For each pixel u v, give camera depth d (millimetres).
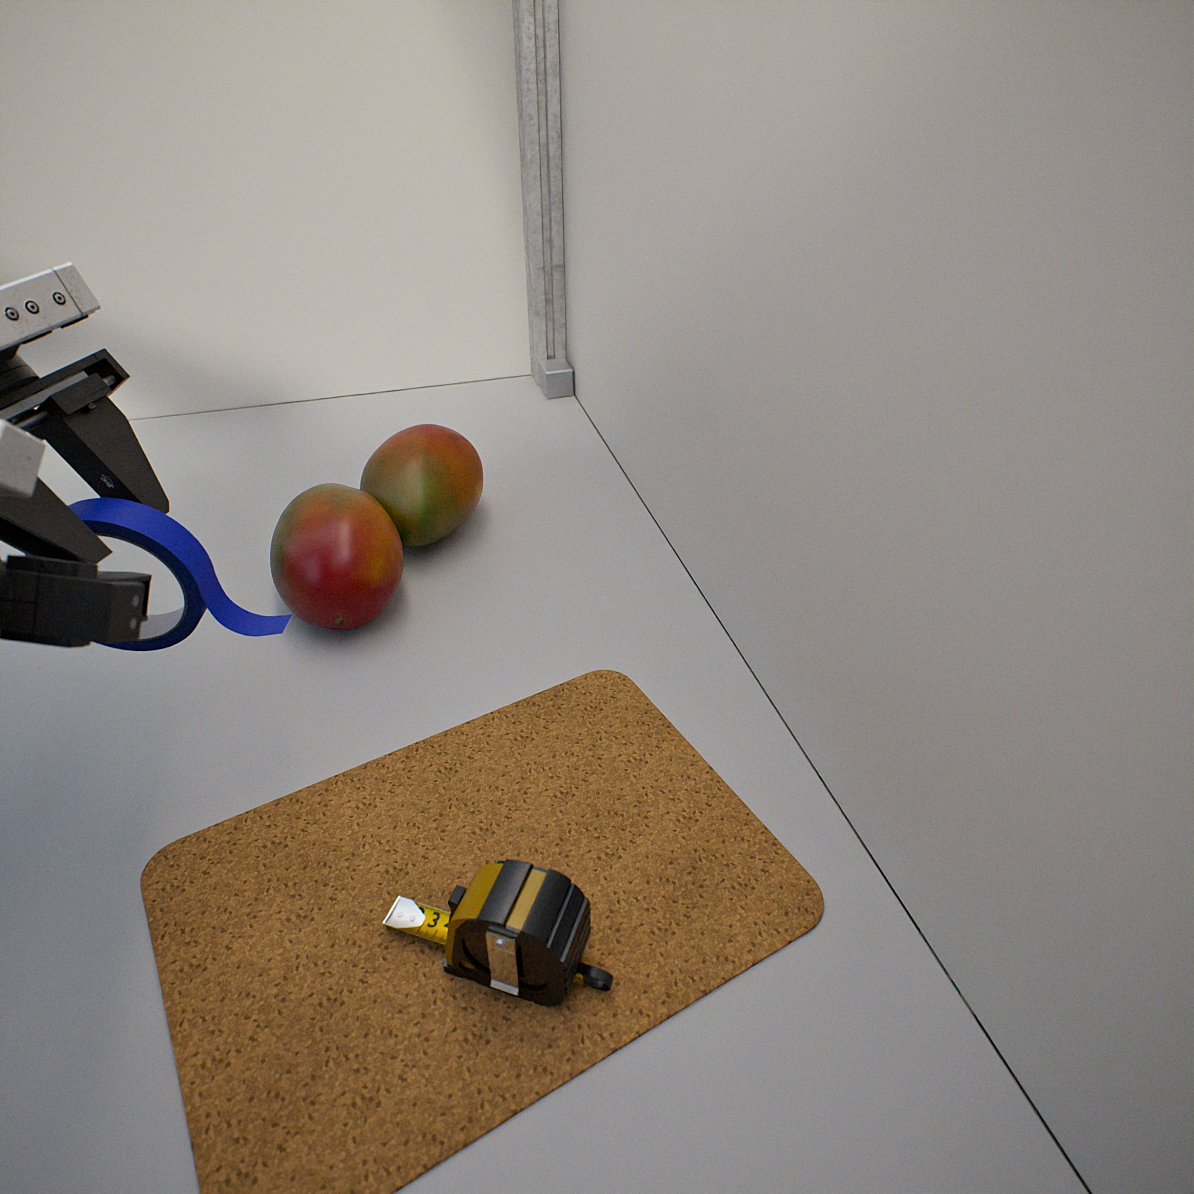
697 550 778
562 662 713
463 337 1111
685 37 626
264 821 585
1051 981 419
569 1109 447
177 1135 441
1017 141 351
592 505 905
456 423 1054
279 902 538
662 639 736
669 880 548
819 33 468
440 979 498
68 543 480
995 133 361
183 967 506
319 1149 432
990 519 401
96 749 641
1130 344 316
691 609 768
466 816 587
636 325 835
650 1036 476
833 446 522
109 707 675
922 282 419
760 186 556
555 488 933
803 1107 448
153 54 867
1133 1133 387
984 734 432
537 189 996
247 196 957
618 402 936
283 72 903
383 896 540
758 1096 452
